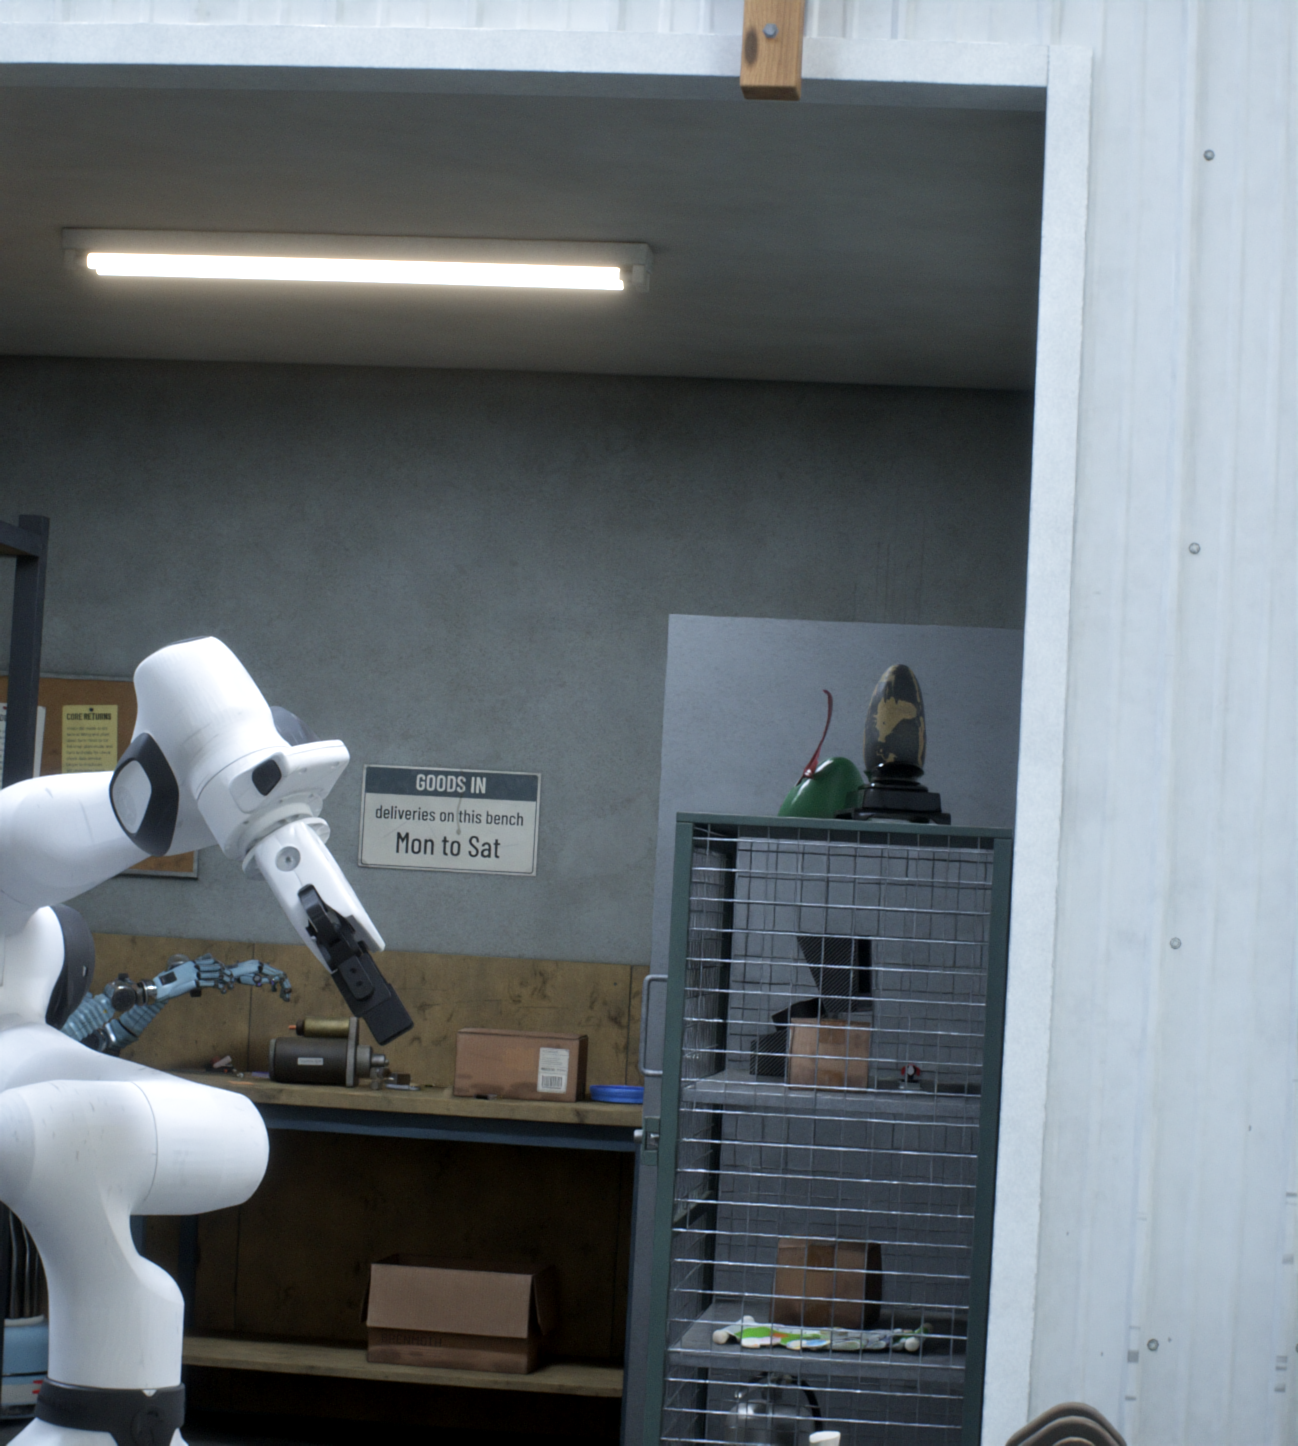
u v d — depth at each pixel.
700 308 7.937
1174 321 5.423
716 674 8.063
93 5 5.658
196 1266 8.978
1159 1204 5.350
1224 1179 5.341
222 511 9.100
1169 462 5.410
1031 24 5.482
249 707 2.762
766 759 8.034
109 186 6.865
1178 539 5.389
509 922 8.951
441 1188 8.919
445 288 7.853
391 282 7.810
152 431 9.135
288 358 9.016
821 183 6.497
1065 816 5.398
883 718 6.195
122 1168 2.832
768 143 6.181
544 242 7.202
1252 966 5.352
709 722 8.058
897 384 8.902
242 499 9.096
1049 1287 5.361
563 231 7.108
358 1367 8.358
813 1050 6.003
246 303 8.190
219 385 9.122
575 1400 8.848
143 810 2.797
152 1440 2.838
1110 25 5.468
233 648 9.075
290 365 9.103
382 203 6.911
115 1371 2.831
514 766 8.974
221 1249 8.973
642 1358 7.989
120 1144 2.831
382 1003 2.652
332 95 5.980
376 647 9.033
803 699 8.030
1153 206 5.444
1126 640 5.408
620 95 5.680
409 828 8.990
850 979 5.838
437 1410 8.885
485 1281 8.419
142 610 9.108
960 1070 7.925
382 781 9.006
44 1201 2.810
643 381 8.996
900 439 8.913
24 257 7.708
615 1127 8.280
